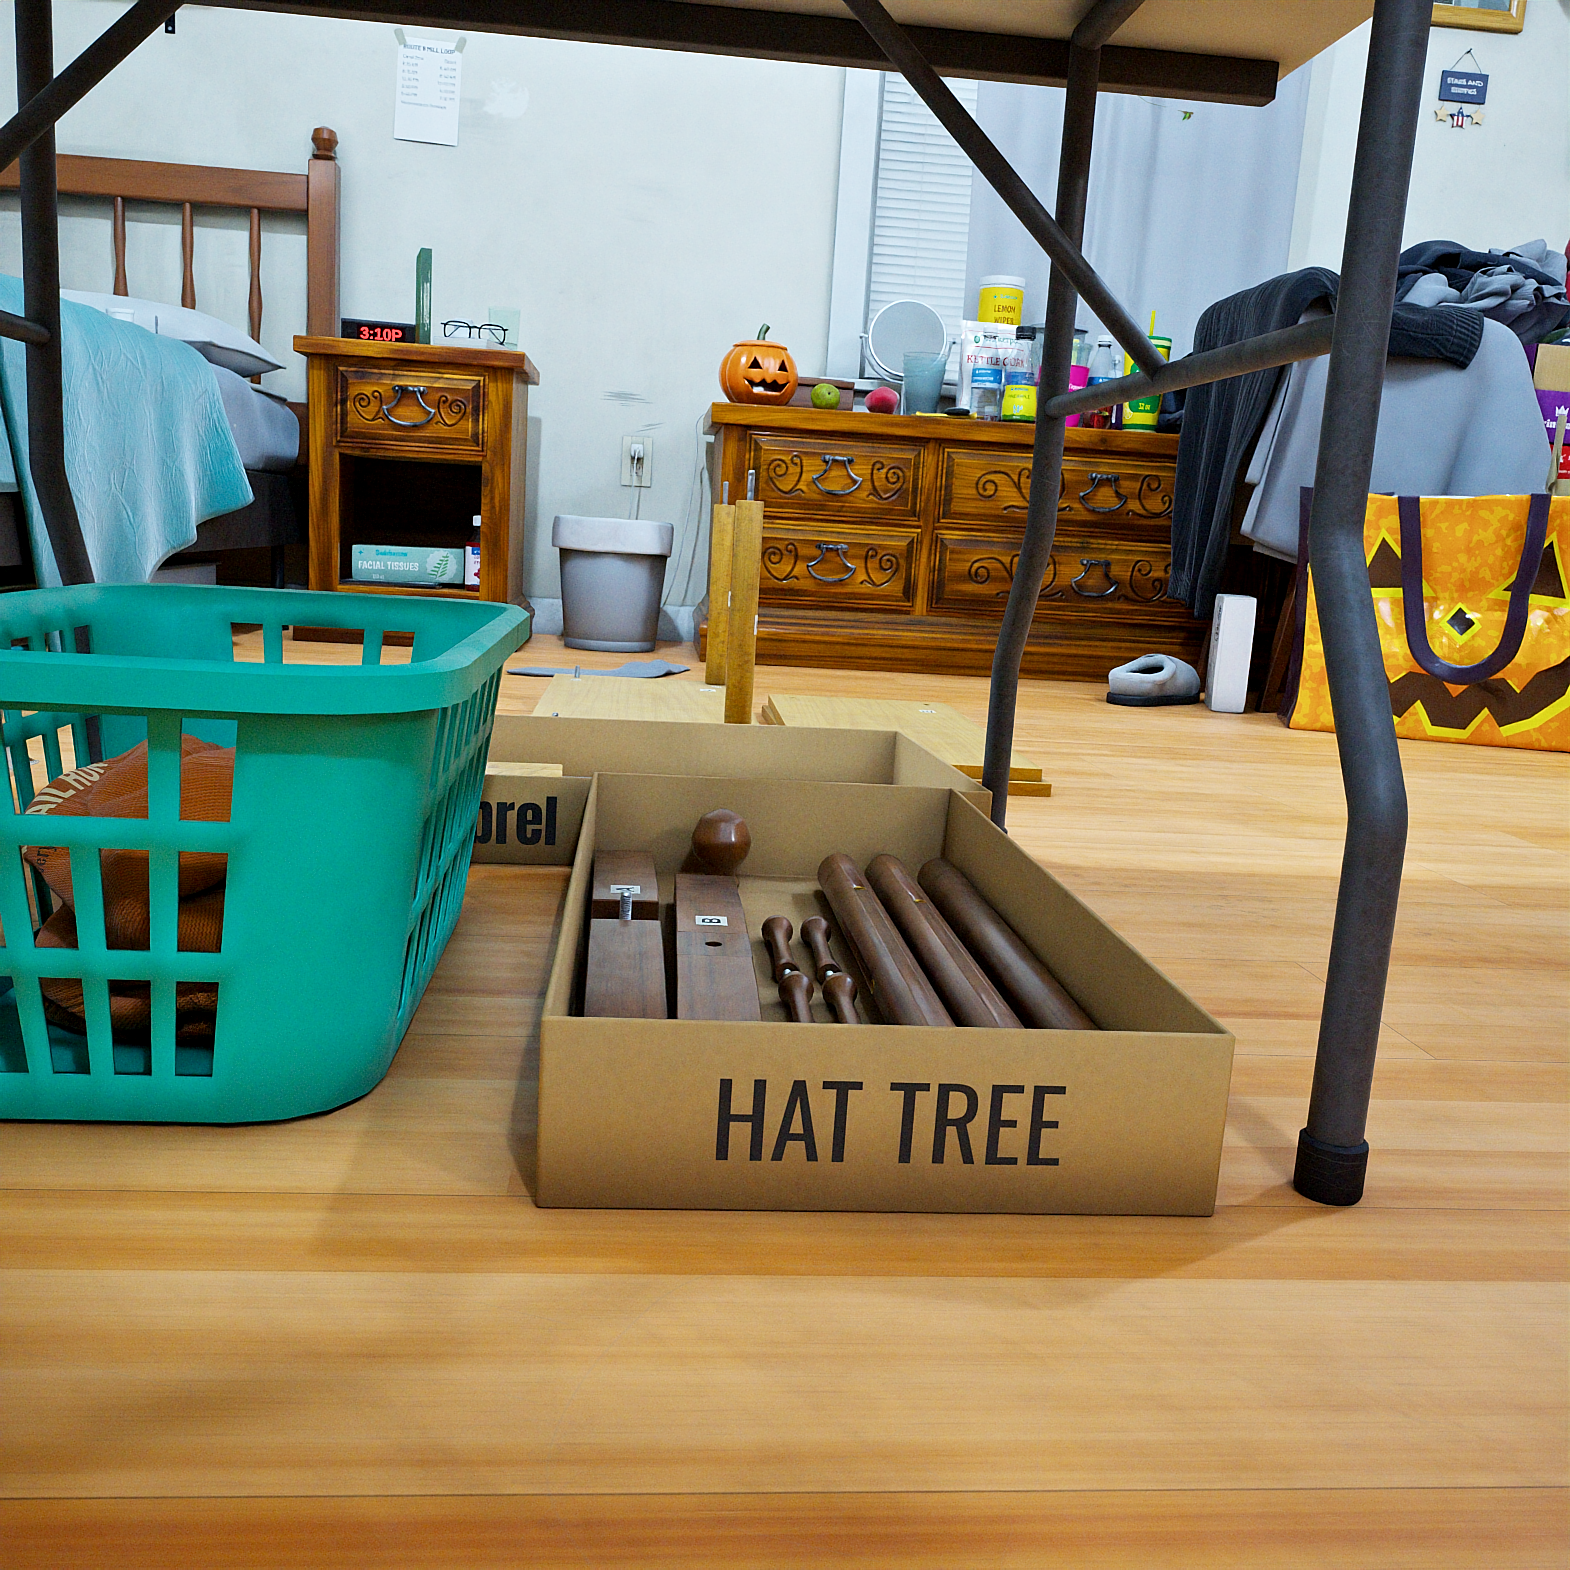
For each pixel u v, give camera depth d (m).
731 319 3.327
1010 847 0.984
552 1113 0.592
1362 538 0.676
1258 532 2.571
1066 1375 0.504
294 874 0.624
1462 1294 0.577
